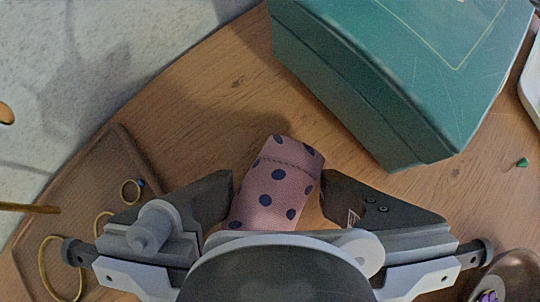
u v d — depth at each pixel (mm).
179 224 81
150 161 189
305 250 51
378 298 57
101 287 148
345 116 166
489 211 163
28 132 147
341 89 145
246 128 192
